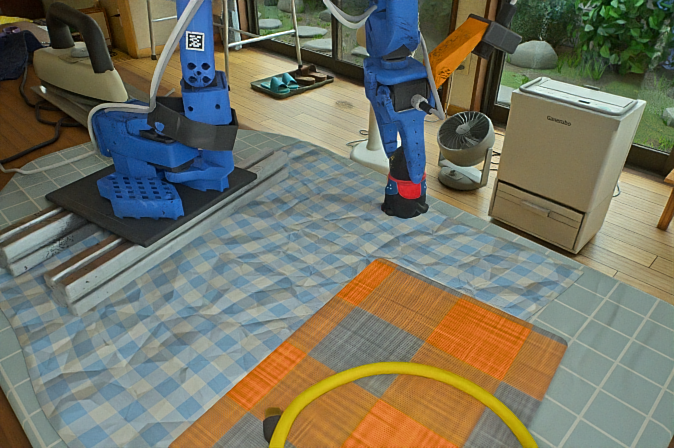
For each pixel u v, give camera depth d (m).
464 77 2.593
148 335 0.361
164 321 0.372
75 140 0.712
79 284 0.366
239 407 0.309
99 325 0.369
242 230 0.471
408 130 0.428
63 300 0.371
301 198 0.519
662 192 2.062
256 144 0.628
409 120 0.426
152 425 0.300
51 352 0.347
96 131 0.433
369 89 0.441
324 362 0.339
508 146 1.702
